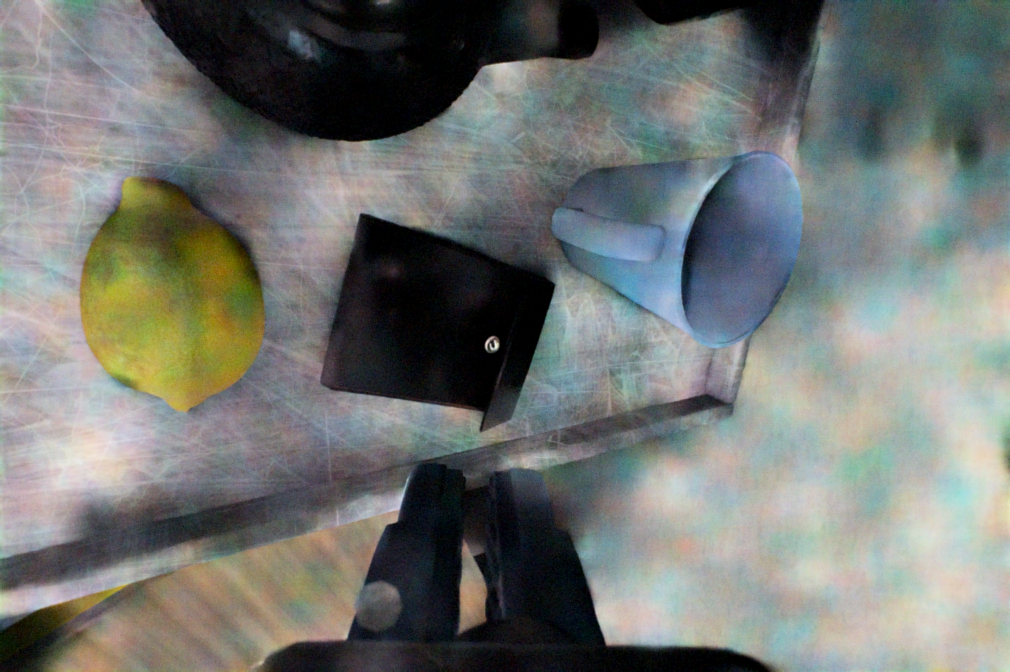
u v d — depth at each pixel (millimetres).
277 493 228
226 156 177
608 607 862
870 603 460
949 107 367
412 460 259
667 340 329
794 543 523
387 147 203
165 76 162
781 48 290
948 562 401
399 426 249
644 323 312
